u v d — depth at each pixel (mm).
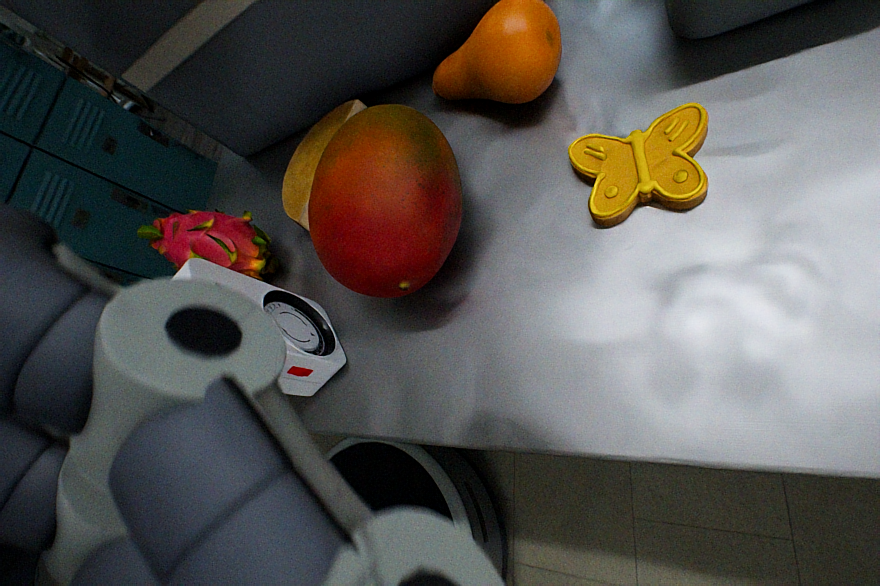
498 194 290
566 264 247
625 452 200
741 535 807
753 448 174
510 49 250
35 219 51
